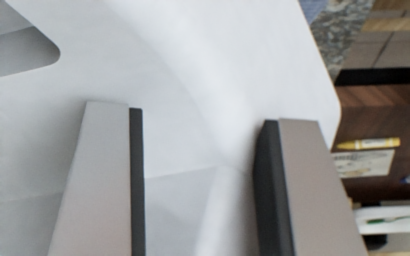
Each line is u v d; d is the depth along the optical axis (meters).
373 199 2.189
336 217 0.138
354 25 0.762
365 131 1.615
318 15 0.743
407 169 1.894
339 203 0.139
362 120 1.549
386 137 1.653
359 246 0.135
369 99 1.474
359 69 1.531
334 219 0.138
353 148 1.676
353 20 0.752
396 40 3.500
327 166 0.143
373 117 1.532
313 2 0.695
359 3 0.718
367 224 2.203
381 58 3.694
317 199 0.140
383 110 1.494
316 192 0.140
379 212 2.055
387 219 2.190
